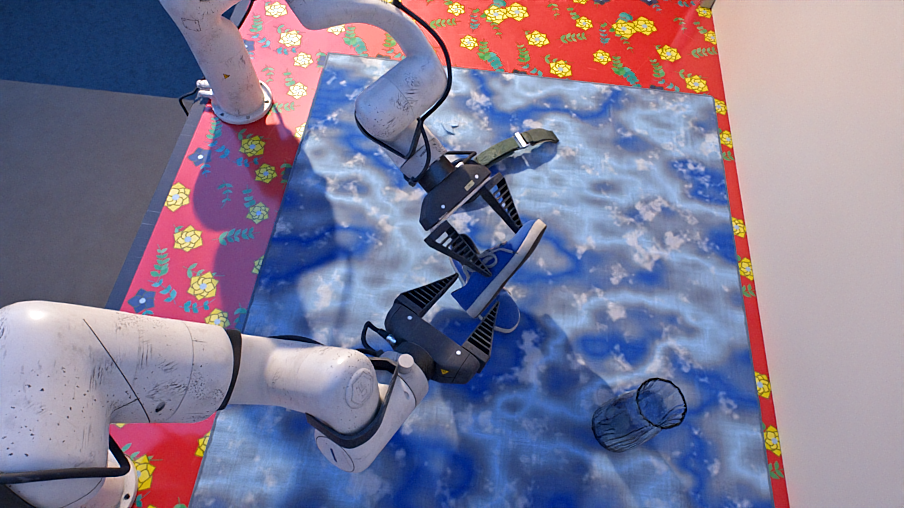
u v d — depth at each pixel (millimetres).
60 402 339
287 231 1020
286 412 871
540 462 854
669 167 1129
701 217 1076
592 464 856
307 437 855
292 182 1070
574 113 1184
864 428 710
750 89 1116
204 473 825
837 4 866
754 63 1112
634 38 1302
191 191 1052
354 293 969
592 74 1242
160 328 418
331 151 1109
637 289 997
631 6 1353
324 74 1203
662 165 1130
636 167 1124
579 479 845
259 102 1134
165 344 411
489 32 1289
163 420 426
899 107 713
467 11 1318
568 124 1169
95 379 365
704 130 1179
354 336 933
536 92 1206
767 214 999
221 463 832
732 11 1241
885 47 751
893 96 726
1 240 1803
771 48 1052
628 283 1002
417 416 877
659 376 925
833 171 829
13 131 2005
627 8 1349
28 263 1770
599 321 966
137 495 808
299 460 839
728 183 1119
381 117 714
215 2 909
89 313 385
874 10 780
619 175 1113
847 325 762
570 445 867
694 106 1209
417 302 750
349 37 1261
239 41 1007
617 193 1093
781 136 982
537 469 849
